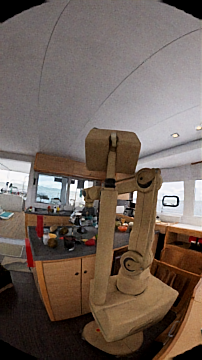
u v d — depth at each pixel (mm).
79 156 2087
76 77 511
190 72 306
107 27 168
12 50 173
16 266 1153
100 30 188
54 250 657
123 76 488
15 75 378
